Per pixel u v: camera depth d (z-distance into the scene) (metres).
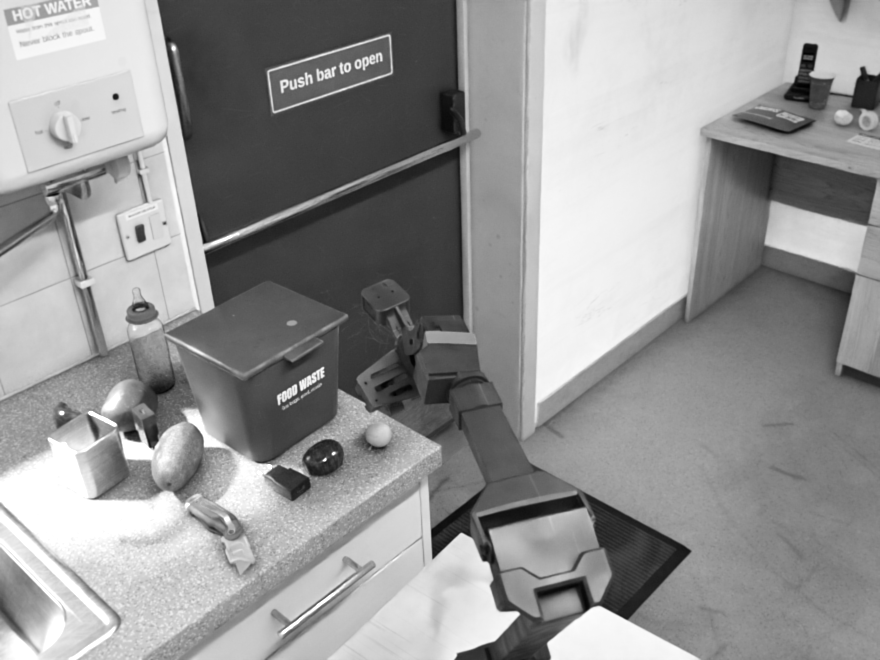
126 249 1.563
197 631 1.117
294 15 1.916
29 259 1.452
